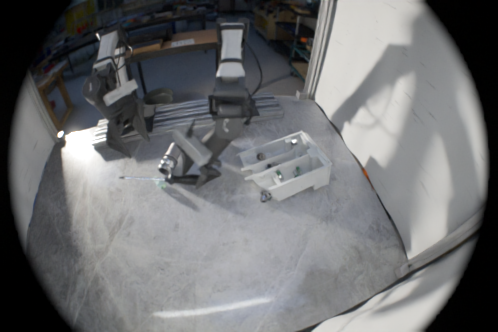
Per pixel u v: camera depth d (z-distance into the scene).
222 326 0.440
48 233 0.518
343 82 0.812
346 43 0.711
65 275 0.442
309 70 0.972
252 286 0.519
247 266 0.556
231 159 0.795
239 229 0.627
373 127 0.705
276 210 0.672
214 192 0.703
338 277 0.532
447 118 0.369
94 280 0.463
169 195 0.685
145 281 0.497
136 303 0.449
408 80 0.481
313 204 0.690
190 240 0.594
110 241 0.557
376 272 0.531
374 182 0.735
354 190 0.730
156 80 2.651
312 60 0.928
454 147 0.363
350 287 0.509
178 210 0.653
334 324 0.374
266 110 0.936
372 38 0.565
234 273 0.541
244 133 0.885
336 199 0.704
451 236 0.339
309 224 0.644
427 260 0.419
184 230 0.612
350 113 0.820
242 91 0.469
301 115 0.986
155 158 0.781
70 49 2.261
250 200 0.691
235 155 0.808
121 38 0.573
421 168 0.498
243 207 0.674
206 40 1.717
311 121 0.963
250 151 0.742
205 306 0.474
